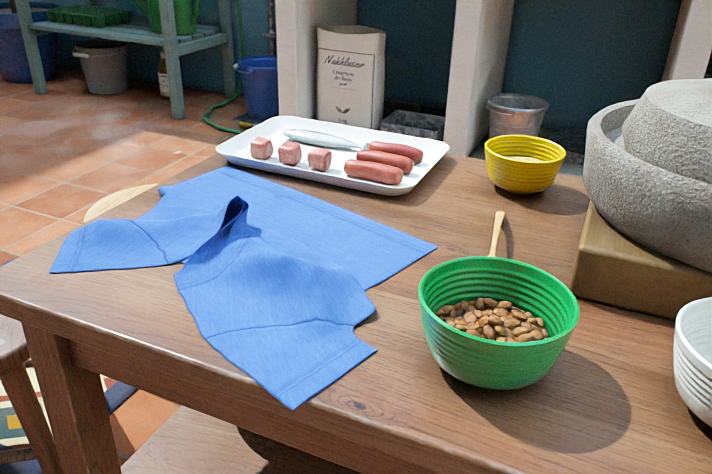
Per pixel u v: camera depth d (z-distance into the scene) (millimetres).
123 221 707
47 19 2972
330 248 707
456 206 822
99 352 653
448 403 495
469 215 799
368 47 2163
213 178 876
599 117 702
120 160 2210
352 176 889
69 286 627
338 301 597
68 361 678
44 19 2959
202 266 662
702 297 580
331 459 573
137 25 2814
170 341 554
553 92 2389
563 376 527
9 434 1070
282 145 918
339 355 540
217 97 2954
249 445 888
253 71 2529
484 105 2207
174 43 2496
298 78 2229
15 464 1015
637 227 597
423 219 785
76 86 3053
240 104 2863
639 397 507
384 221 777
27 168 2121
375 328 580
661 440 466
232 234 689
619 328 591
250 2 2751
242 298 612
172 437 897
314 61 2313
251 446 887
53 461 888
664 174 557
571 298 507
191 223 719
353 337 563
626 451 456
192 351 542
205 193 797
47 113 2662
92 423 735
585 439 465
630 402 502
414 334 573
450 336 469
